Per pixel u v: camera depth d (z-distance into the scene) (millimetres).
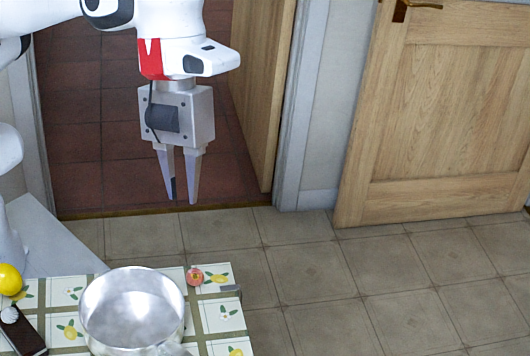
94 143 2831
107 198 2573
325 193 2665
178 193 2661
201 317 1276
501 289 2505
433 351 2226
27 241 1551
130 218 2507
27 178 2200
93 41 3533
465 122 2449
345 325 2264
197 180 875
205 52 775
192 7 772
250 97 2808
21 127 2058
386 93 2237
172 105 818
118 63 3381
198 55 763
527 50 2292
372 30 2220
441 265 2562
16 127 2052
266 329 2200
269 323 2222
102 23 792
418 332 2284
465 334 2304
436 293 2442
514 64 2321
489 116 2462
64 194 2551
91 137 2860
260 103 2624
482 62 2275
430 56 2197
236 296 1383
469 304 2421
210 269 1378
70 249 1556
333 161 2578
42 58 3329
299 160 2505
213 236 2503
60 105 3017
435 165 2560
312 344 2180
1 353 1125
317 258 2496
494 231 2768
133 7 768
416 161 2516
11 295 1214
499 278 2551
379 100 2249
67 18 942
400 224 2715
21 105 2004
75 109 3008
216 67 767
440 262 2575
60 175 2634
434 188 2627
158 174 2733
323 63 2258
